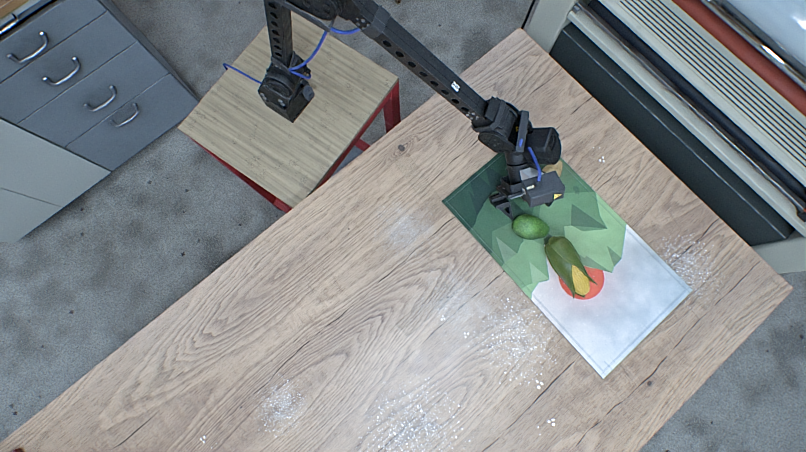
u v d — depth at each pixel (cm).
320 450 90.0
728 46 99.9
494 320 95.5
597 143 104.4
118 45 145.1
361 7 62.3
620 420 91.1
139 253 187.9
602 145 104.2
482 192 101.5
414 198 101.6
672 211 100.7
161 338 94.9
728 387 175.3
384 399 92.1
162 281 185.2
